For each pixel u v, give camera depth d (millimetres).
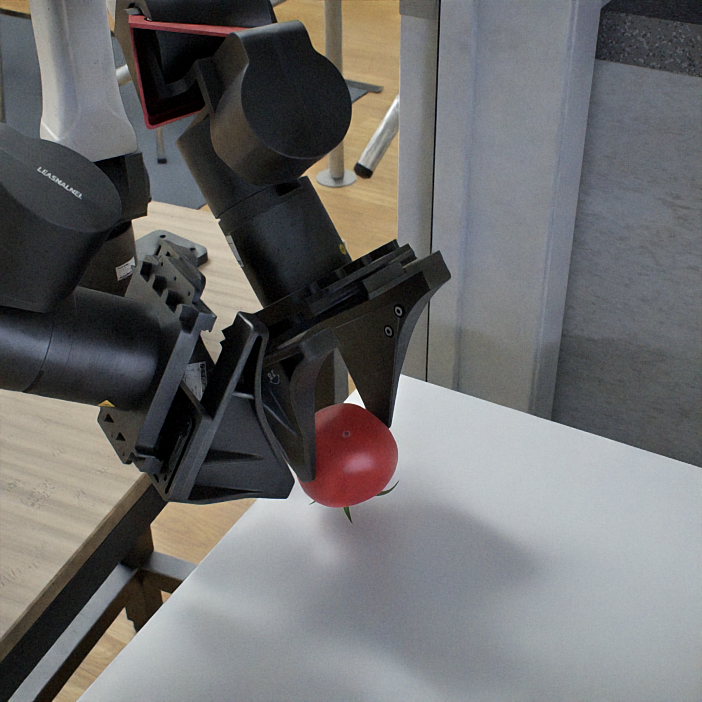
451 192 905
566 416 1090
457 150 881
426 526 658
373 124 2917
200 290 536
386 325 631
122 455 561
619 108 896
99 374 523
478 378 1010
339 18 2414
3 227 448
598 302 1002
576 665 573
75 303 518
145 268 576
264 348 526
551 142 848
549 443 720
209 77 550
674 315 969
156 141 2697
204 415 528
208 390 540
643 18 848
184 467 533
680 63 852
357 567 631
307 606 608
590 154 930
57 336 507
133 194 883
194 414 537
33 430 817
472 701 555
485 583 620
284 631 593
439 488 686
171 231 1066
